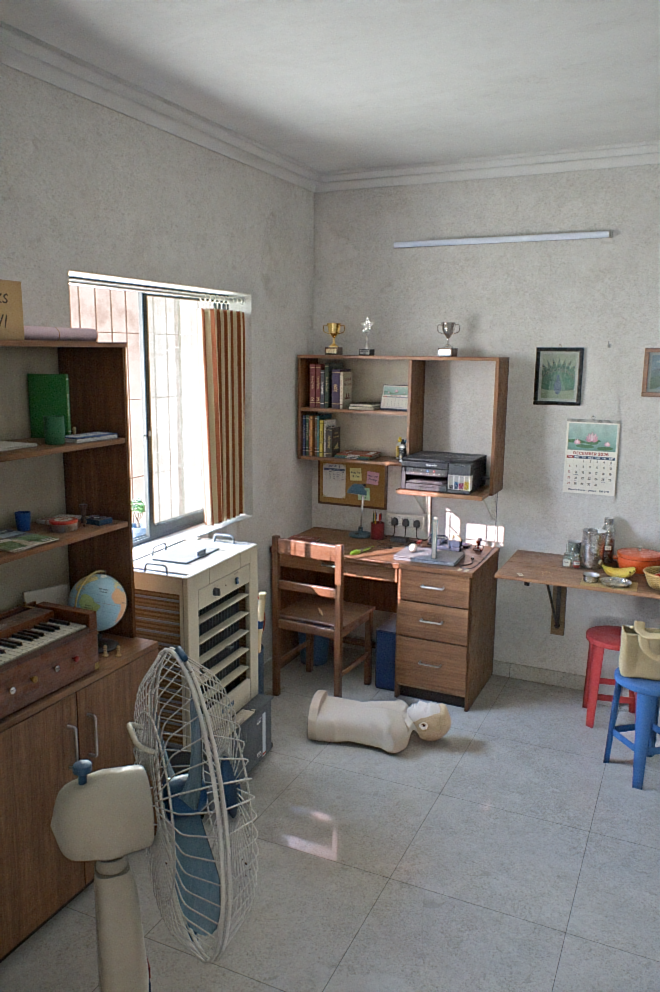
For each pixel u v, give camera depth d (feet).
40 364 9.173
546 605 14.427
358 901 8.856
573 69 9.210
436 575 13.239
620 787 11.217
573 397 13.626
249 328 13.413
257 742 11.261
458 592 13.124
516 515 14.392
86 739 8.518
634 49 8.600
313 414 15.335
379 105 10.602
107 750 8.852
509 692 14.261
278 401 14.470
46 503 9.443
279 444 14.646
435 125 11.524
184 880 3.854
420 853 9.702
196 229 11.741
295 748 12.195
